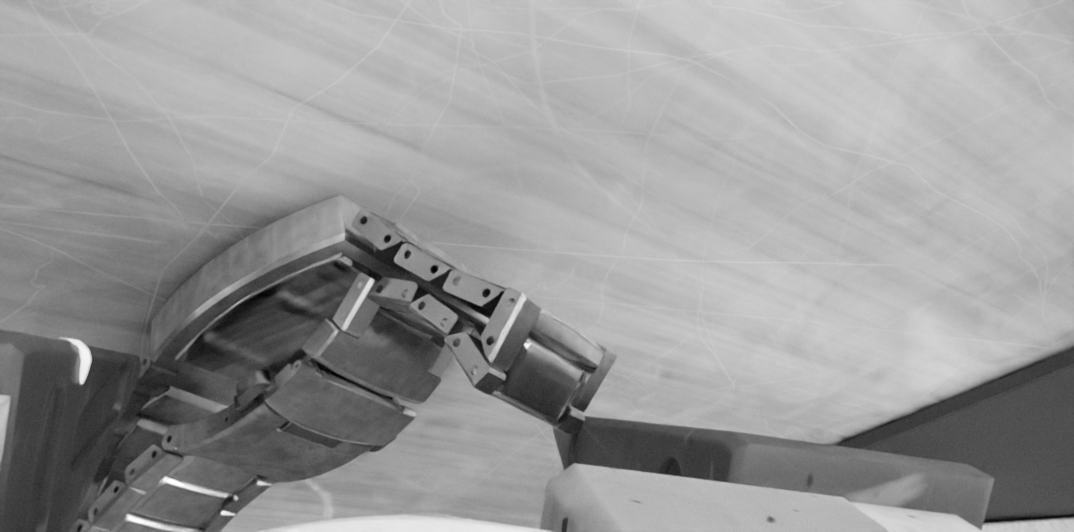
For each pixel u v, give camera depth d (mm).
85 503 140
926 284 174
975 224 160
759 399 201
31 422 78
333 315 130
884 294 174
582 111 121
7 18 96
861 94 128
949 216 157
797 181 141
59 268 127
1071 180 155
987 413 221
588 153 128
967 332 193
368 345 124
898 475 87
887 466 87
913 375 205
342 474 194
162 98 107
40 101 105
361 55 108
